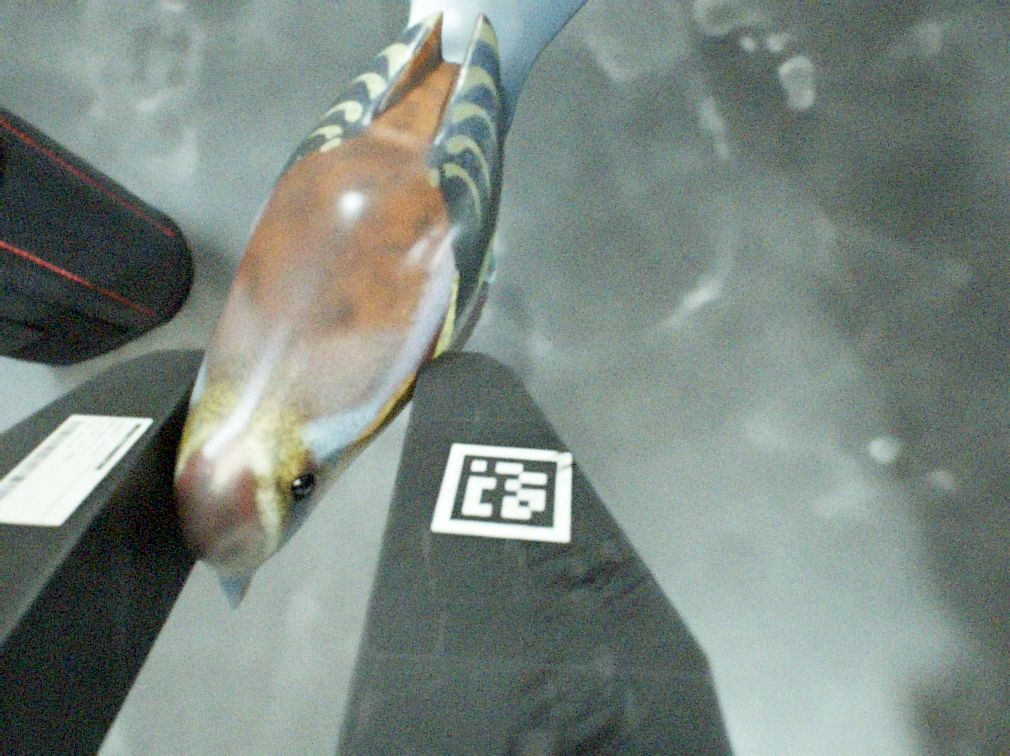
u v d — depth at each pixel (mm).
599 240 229
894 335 216
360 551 219
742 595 207
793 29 235
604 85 238
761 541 209
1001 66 227
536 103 239
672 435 217
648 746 58
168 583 98
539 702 61
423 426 96
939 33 230
